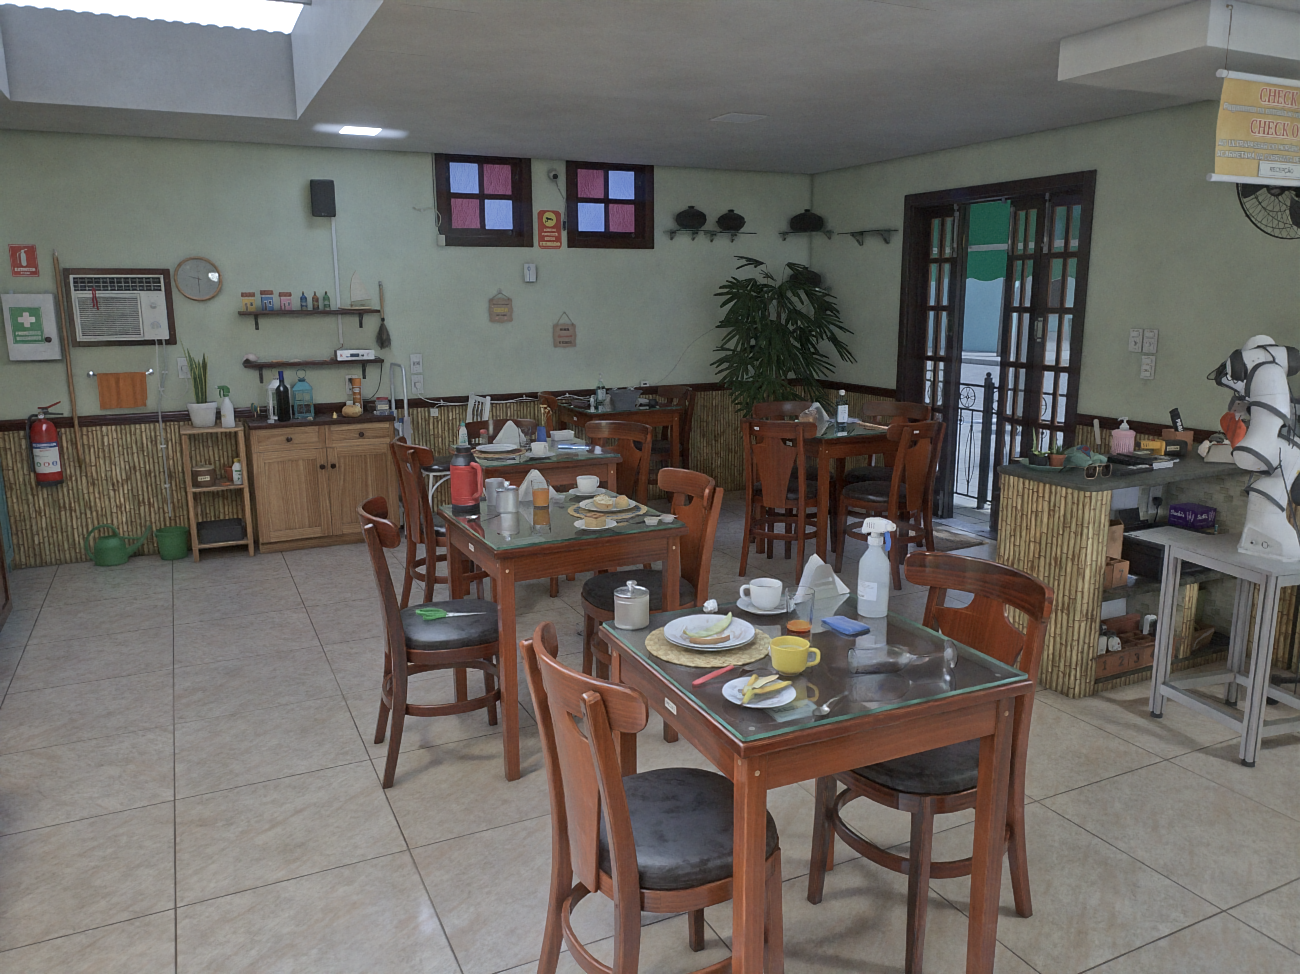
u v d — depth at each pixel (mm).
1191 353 4785
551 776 2020
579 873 1922
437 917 2442
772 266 7415
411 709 3069
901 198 6558
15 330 5257
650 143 5831
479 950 2318
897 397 6754
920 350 6659
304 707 3684
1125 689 3803
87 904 2502
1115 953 2294
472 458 3419
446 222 6270
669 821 1960
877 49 3583
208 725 3536
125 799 3021
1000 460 6186
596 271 6797
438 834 2815
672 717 1995
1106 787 3057
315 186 5764
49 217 5341
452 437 6548
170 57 4667
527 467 4402
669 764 3223
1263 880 2573
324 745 3374
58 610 4833
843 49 3580
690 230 6789
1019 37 3424
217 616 4729
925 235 6514
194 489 5599
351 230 6040
